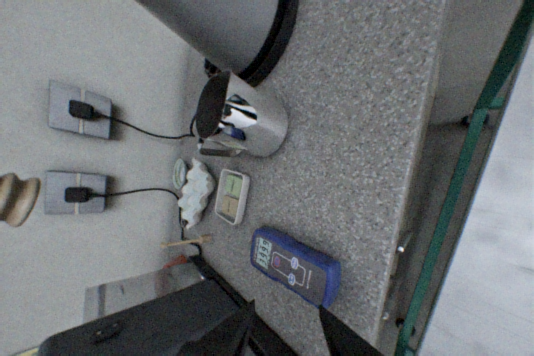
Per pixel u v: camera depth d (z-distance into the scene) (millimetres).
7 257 392
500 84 447
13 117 368
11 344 416
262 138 235
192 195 460
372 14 185
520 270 166
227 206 348
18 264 404
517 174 169
